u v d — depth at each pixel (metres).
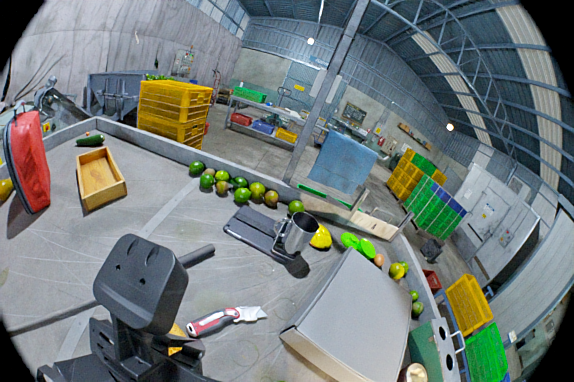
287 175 0.645
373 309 0.306
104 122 0.551
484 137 3.818
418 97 5.809
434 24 1.866
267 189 0.656
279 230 0.517
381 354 0.213
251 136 3.516
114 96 1.174
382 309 0.310
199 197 0.524
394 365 0.189
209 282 0.326
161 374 0.051
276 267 0.426
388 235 0.718
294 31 5.129
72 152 0.367
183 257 0.324
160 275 0.064
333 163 0.596
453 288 1.117
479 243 2.455
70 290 0.129
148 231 0.349
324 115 6.987
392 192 4.071
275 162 2.815
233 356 0.219
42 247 0.116
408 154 3.671
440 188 2.412
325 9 3.707
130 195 0.400
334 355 0.207
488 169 3.798
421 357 0.230
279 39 5.535
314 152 4.249
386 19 3.056
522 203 1.277
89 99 1.215
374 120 6.800
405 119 6.547
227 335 0.250
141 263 0.065
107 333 0.057
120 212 0.342
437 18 1.616
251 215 0.536
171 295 0.066
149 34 1.751
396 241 0.689
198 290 0.301
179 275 0.075
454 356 0.168
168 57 2.652
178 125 1.154
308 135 0.558
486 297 1.718
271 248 0.459
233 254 0.411
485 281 1.883
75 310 0.112
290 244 0.415
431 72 4.178
